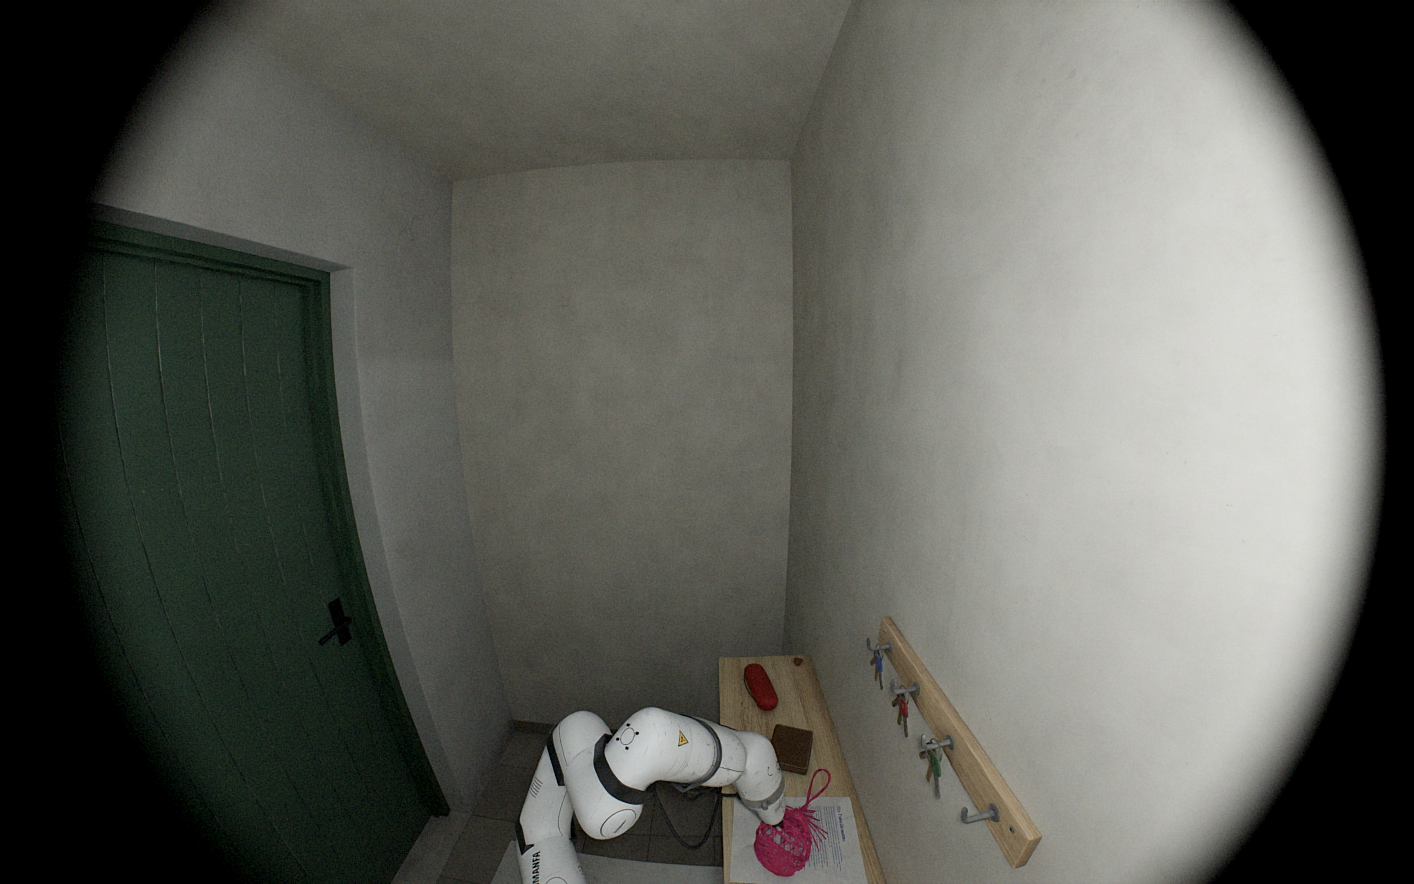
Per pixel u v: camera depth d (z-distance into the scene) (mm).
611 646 1524
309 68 580
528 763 1431
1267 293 119
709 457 1406
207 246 529
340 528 936
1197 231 150
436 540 1223
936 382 463
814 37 690
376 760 940
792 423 1382
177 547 515
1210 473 154
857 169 670
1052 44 217
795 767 695
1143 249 187
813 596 1066
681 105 947
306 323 837
